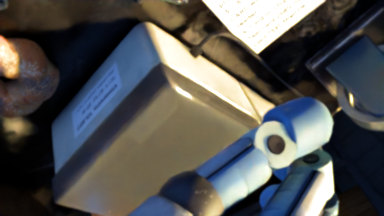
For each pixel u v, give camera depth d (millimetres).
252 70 463
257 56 441
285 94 508
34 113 412
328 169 131
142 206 106
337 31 462
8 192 432
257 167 115
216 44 424
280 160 118
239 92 422
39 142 440
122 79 348
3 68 335
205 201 107
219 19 404
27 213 427
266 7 409
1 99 356
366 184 1122
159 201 105
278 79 486
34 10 340
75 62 387
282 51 458
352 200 1133
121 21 373
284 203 116
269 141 118
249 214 1204
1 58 329
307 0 418
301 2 418
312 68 468
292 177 127
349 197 1142
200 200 106
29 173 467
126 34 384
